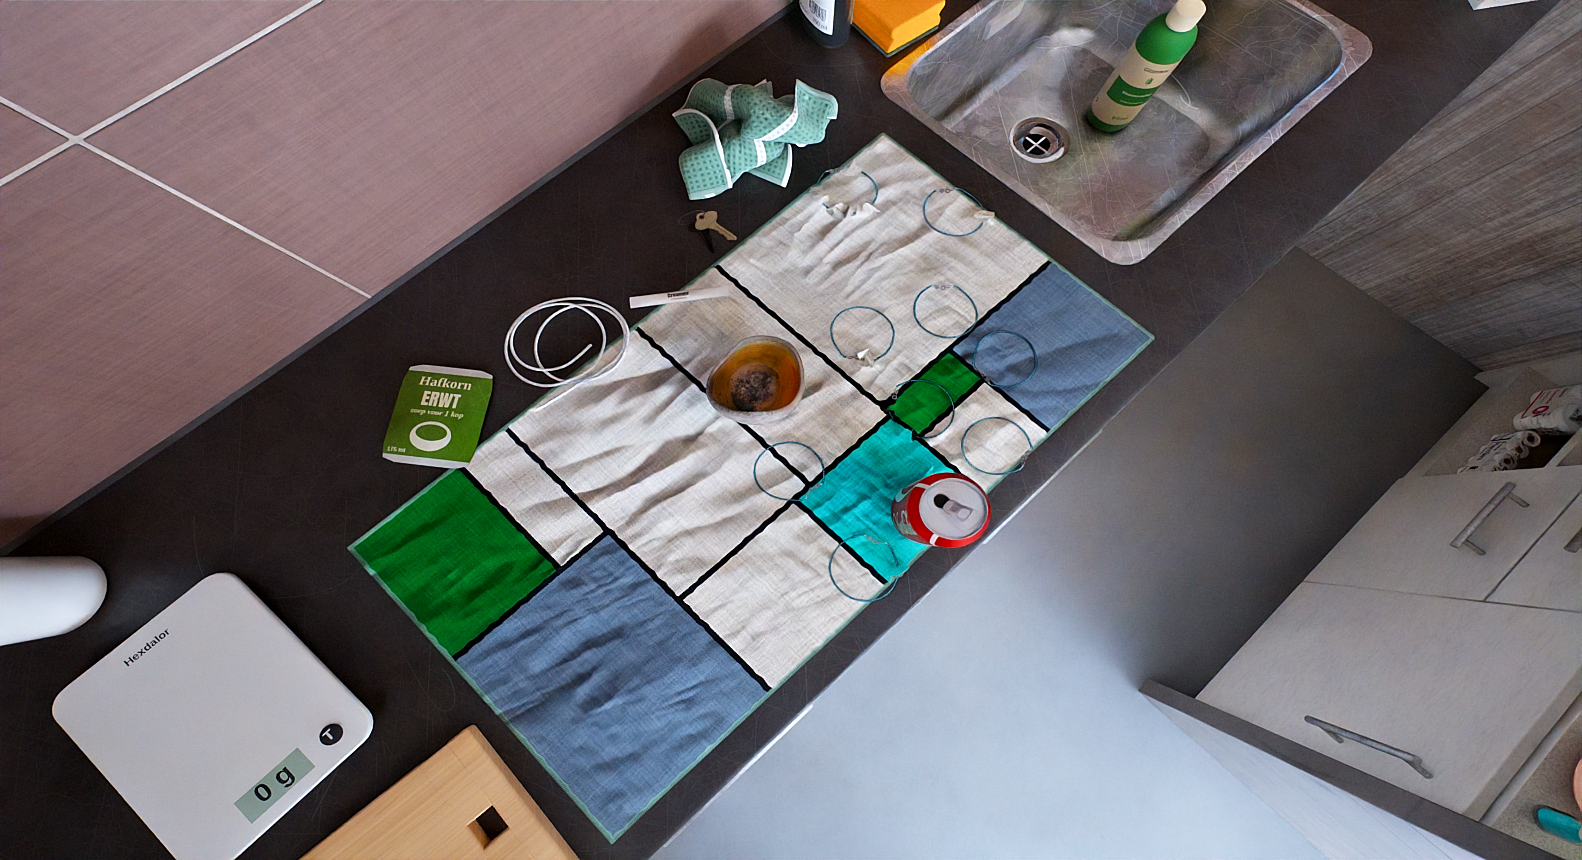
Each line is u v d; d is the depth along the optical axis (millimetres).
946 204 663
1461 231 1314
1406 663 977
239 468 597
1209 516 1426
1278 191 667
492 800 513
